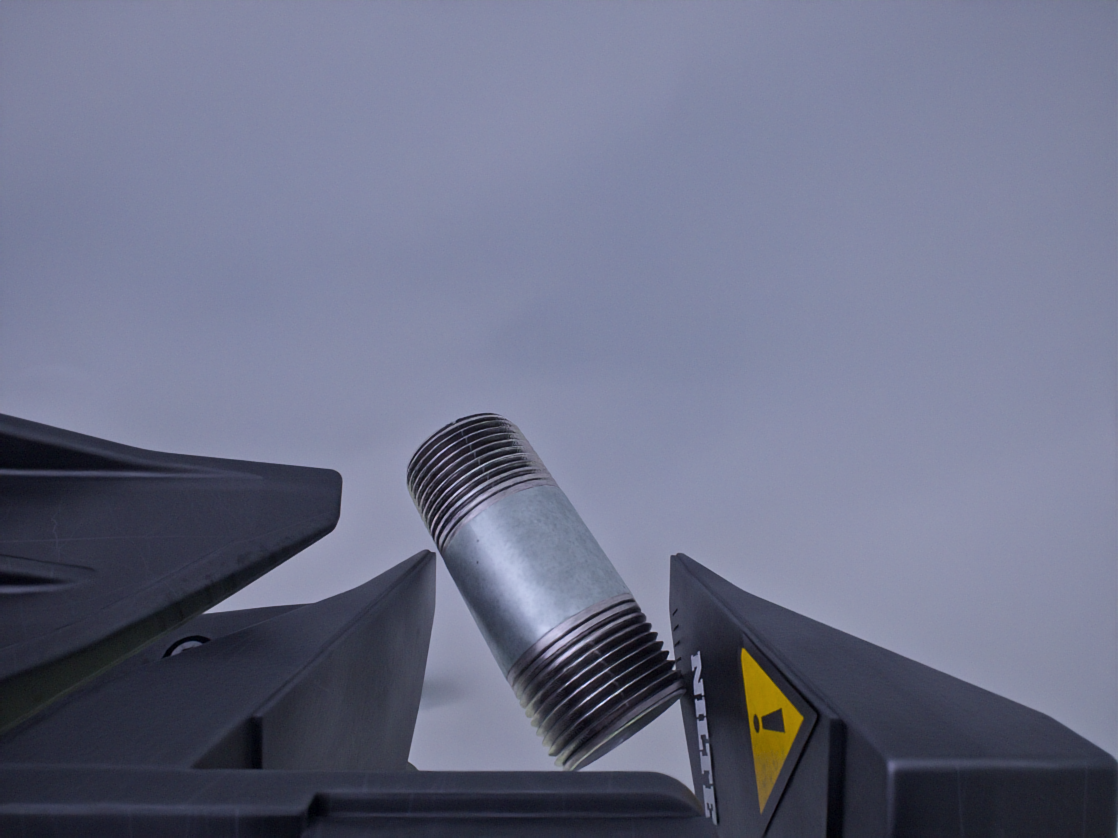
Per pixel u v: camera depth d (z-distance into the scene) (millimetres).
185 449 196
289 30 130
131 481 98
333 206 151
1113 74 133
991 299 164
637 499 207
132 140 142
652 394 183
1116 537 217
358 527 216
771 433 191
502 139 142
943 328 169
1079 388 181
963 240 155
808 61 132
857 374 178
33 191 149
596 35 130
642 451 195
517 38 130
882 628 248
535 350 174
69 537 88
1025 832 55
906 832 54
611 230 154
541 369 178
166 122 140
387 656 98
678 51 131
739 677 87
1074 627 247
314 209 151
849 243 156
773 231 154
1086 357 174
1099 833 55
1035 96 136
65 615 79
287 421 189
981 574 229
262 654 74
